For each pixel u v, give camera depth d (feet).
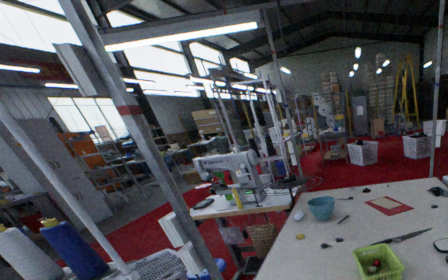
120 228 14.928
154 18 35.119
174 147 25.687
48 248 13.484
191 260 2.484
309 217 5.680
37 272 2.272
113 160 25.103
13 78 20.221
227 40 51.148
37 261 2.261
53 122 21.040
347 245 4.338
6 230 2.125
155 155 2.038
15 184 15.123
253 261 8.694
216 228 13.038
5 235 2.093
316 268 3.830
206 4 36.254
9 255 2.143
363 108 38.573
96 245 13.001
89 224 2.077
